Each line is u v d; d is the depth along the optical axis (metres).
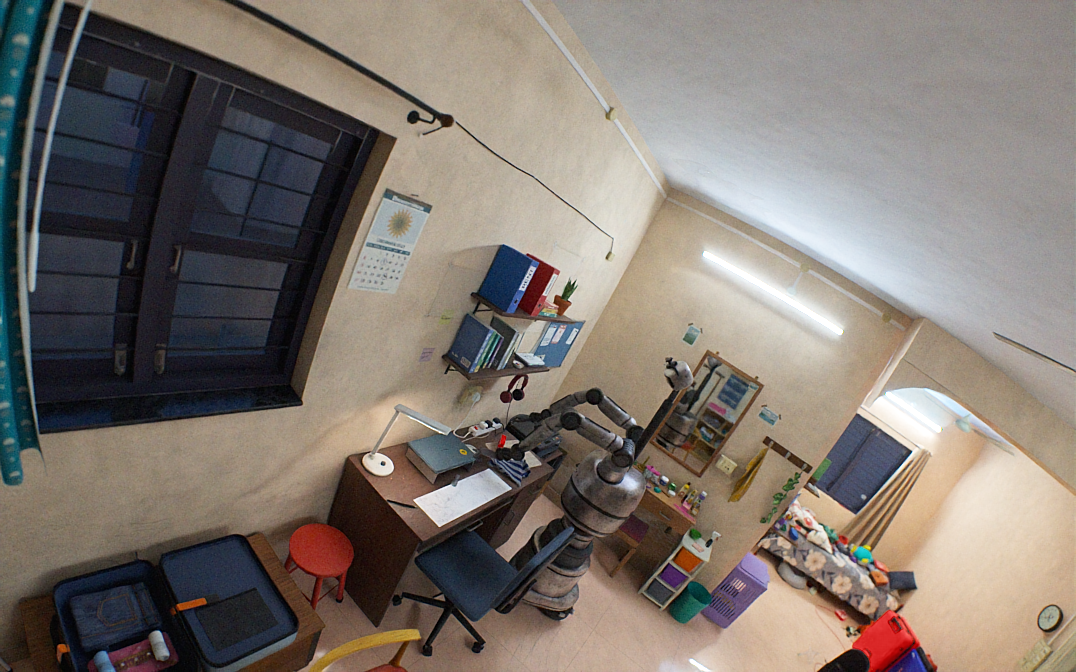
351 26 0.827
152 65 0.624
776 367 2.744
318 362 1.390
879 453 4.483
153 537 1.092
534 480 2.392
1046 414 1.636
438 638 1.913
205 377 1.143
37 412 0.673
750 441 2.838
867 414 4.512
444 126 1.131
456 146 1.340
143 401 0.951
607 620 2.571
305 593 1.753
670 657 2.450
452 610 1.996
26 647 0.708
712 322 2.959
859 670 2.464
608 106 1.837
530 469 2.483
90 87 0.522
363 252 1.293
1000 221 0.846
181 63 0.644
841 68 0.805
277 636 1.108
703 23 0.964
